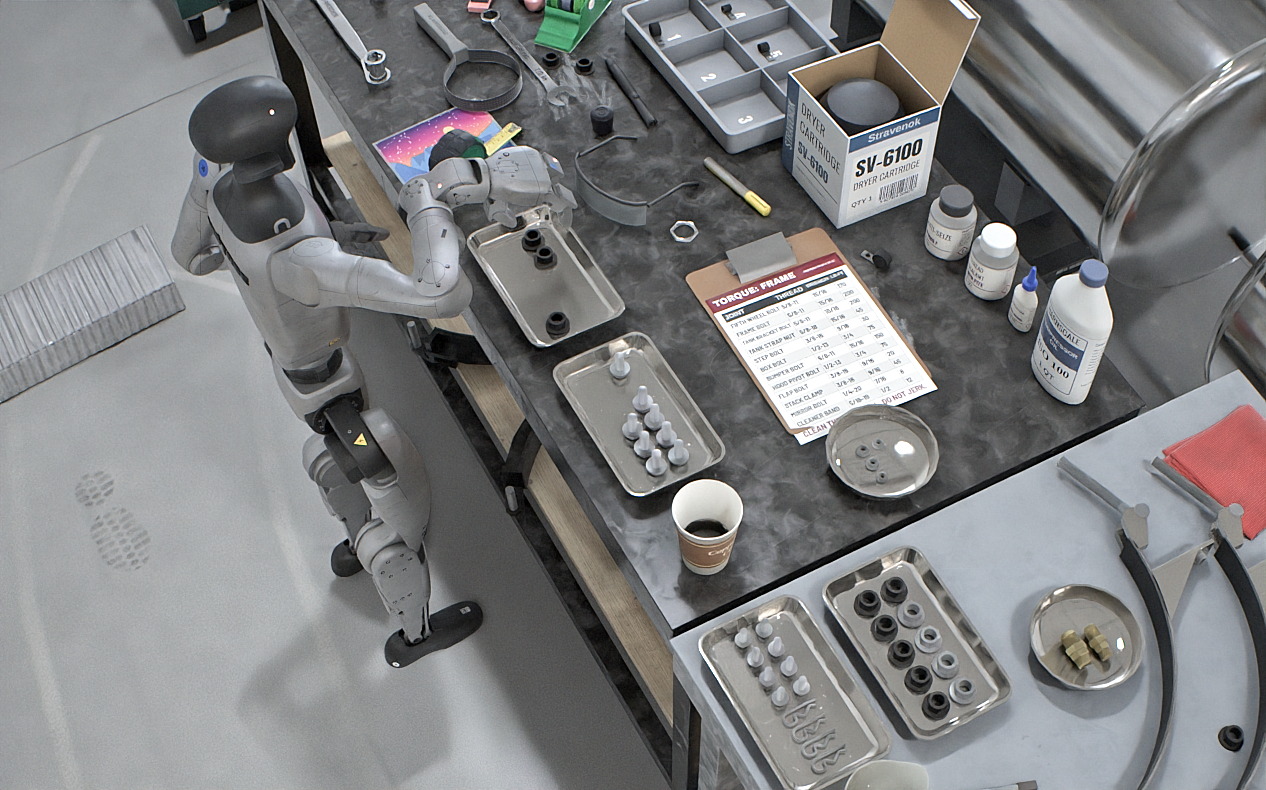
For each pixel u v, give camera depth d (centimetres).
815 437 204.3
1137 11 242.1
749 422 205.8
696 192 223.9
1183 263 278.8
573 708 289.3
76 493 313.5
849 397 206.7
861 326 211.9
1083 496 199.8
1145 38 241.1
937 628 190.9
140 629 299.2
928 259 217.5
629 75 235.4
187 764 286.6
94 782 285.6
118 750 288.2
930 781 183.5
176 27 376.5
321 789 283.8
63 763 287.4
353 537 294.1
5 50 377.3
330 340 216.2
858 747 184.5
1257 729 184.5
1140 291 329.0
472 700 290.6
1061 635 187.7
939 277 216.0
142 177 352.4
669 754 265.2
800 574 198.6
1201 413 205.3
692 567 195.1
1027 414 205.5
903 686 187.7
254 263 195.7
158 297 326.2
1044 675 188.9
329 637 297.1
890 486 199.6
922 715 186.0
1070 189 264.1
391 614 298.8
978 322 212.4
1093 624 187.8
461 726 288.4
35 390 325.7
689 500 191.3
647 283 216.5
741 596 194.7
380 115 233.3
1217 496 198.7
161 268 326.8
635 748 285.6
